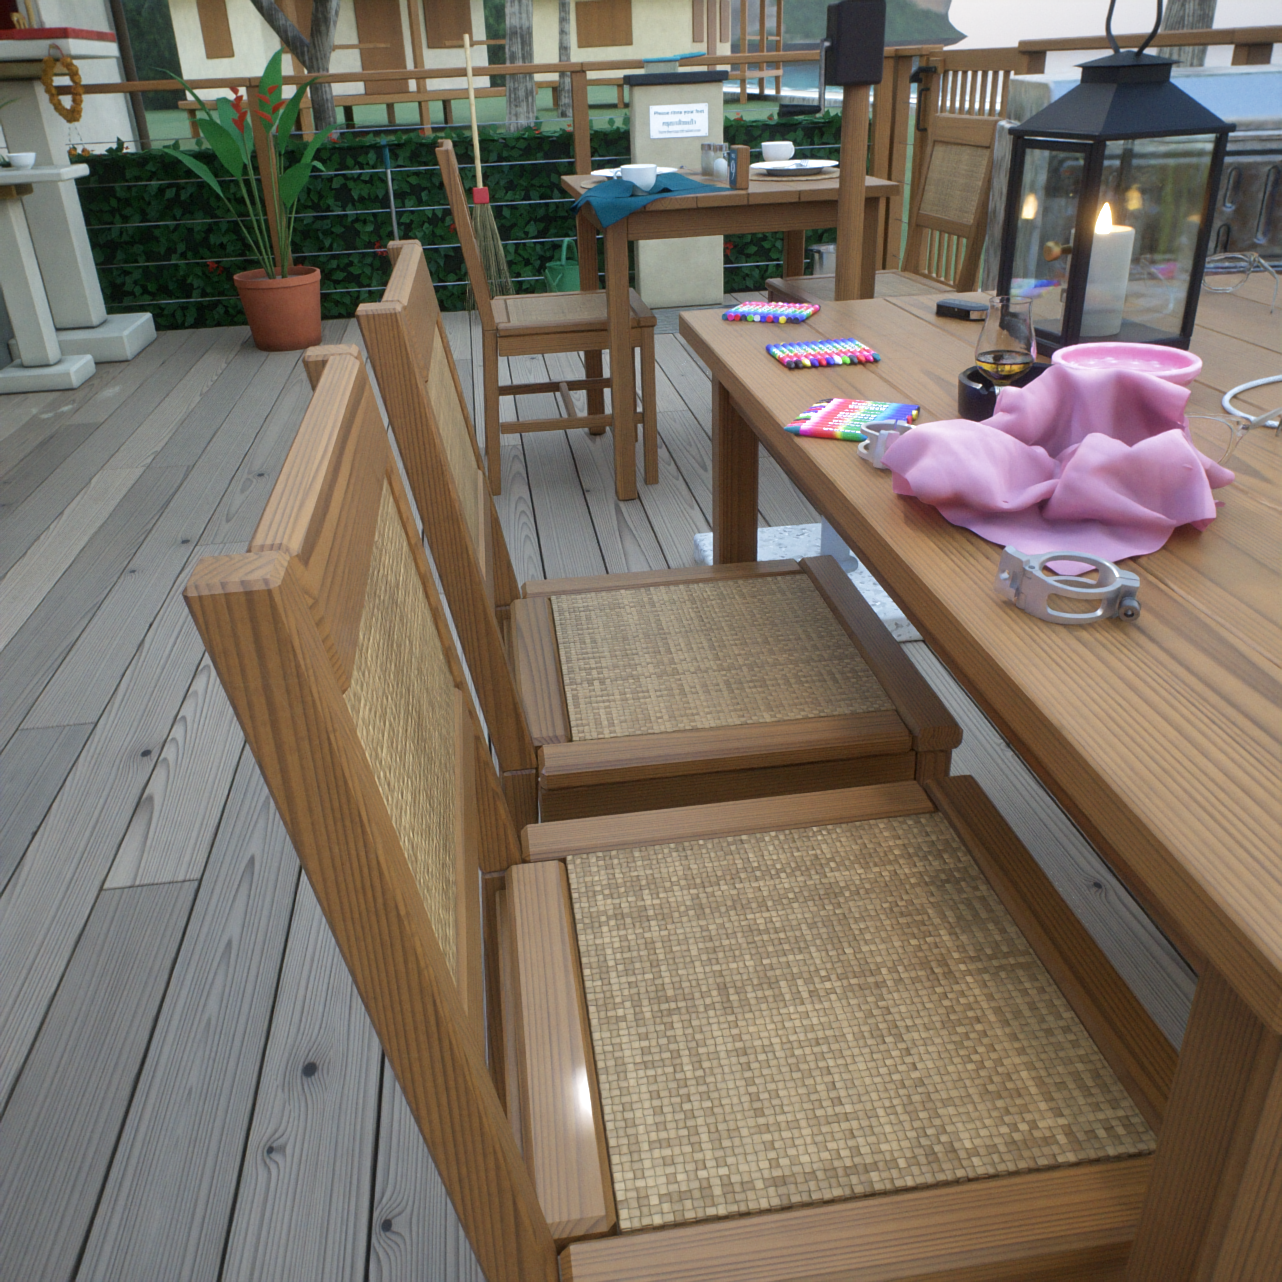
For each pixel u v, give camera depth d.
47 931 1.579
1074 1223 0.630
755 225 2.776
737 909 0.879
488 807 0.915
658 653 1.266
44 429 3.924
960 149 3.094
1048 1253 0.621
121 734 2.051
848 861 0.926
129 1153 1.244
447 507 0.955
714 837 0.965
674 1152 0.686
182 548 2.863
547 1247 0.612
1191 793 0.476
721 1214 0.648
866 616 1.321
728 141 5.581
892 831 0.959
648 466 3.123
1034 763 0.661
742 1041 0.761
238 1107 1.294
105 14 7.776
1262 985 0.396
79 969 1.508
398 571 0.730
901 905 0.876
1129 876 0.567
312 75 4.932
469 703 0.875
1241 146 2.075
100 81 7.528
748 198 2.703
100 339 4.776
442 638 0.843
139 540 2.926
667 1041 0.764
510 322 2.964
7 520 3.104
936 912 0.867
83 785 1.906
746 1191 0.660
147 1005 1.444
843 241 2.117
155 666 2.286
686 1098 0.721
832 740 1.089
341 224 5.522
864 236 2.815
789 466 1.150
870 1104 0.711
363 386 0.729
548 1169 0.675
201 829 1.780
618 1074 0.740
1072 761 0.518
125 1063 1.359
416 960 0.496
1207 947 0.427
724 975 0.817
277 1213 1.171
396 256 1.215
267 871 1.678
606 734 1.117
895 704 1.149
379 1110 1.305
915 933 0.847
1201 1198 0.509
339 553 0.521
